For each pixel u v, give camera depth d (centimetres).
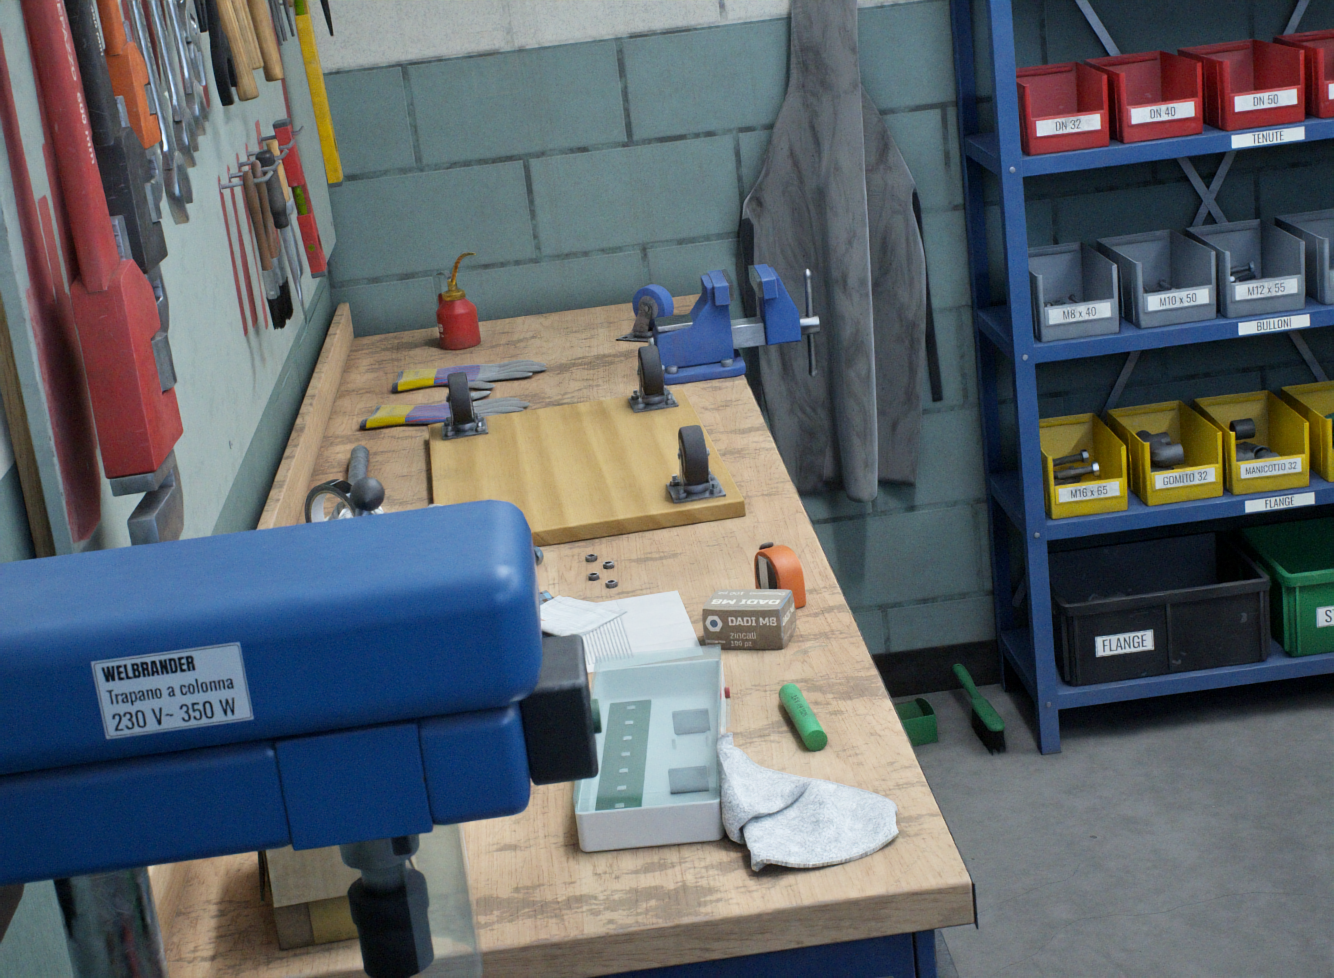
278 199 279.1
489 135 395.3
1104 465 403.2
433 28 389.1
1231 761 388.4
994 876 357.4
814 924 175.0
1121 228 409.2
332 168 341.8
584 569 260.0
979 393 414.7
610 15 390.8
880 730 205.1
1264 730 399.1
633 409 318.8
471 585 100.7
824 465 416.2
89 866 103.9
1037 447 382.3
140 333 166.0
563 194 399.5
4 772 101.8
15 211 160.3
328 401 347.0
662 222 402.3
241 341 261.6
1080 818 373.8
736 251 405.0
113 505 180.0
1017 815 377.6
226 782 103.1
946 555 425.6
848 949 179.3
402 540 106.5
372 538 107.4
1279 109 370.3
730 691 218.5
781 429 415.4
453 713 103.8
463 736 103.3
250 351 267.9
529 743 106.5
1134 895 346.2
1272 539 423.1
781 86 396.7
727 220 403.1
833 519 421.7
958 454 419.8
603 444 303.6
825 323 405.7
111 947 109.2
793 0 387.6
